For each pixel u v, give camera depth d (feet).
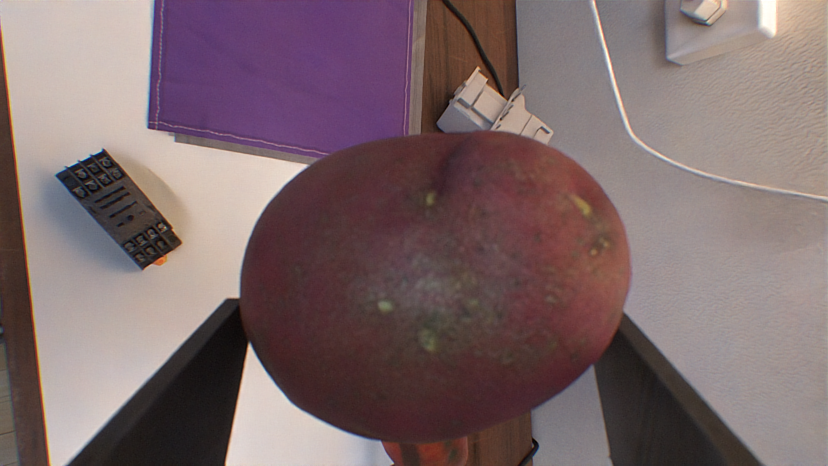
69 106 0.807
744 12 0.975
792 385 1.040
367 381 0.236
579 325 0.213
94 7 0.826
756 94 1.052
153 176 0.891
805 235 0.998
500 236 0.201
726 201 1.123
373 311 0.220
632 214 1.334
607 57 1.041
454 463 1.124
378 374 0.231
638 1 1.267
